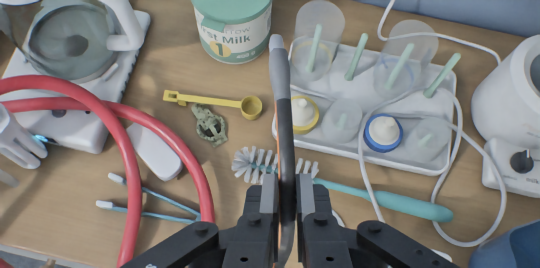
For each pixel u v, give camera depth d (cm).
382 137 64.1
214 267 16.1
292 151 19.8
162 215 61.0
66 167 64.1
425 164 66.2
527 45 59.9
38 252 60.0
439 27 75.1
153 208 62.7
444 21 75.6
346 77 70.1
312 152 66.5
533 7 69.8
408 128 68.0
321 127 67.4
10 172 63.5
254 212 17.2
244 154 62.4
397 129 64.5
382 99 69.5
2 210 61.6
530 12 70.9
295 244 61.8
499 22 74.3
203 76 70.0
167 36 72.2
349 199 64.4
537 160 64.0
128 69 67.8
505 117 61.9
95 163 64.5
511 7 70.8
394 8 76.7
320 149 65.2
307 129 65.5
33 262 140.4
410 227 63.4
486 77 68.3
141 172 64.3
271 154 62.9
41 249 60.1
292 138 19.9
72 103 61.2
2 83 52.8
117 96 66.2
